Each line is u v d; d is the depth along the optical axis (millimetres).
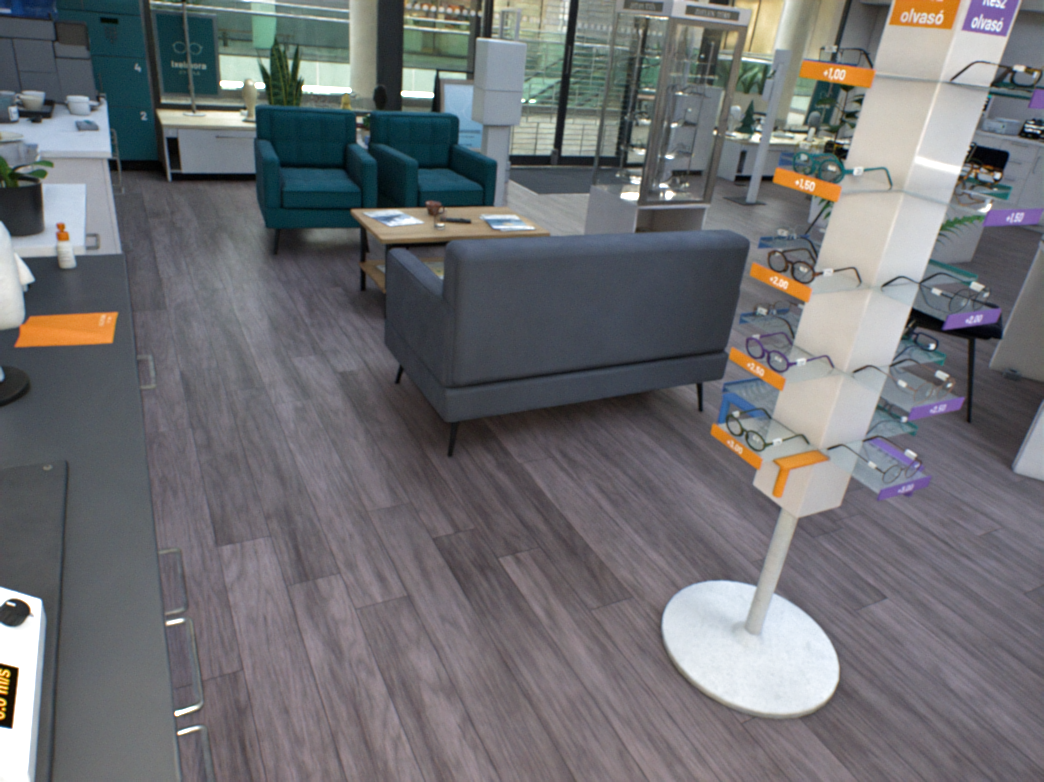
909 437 3262
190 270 4205
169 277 4075
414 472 2628
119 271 1613
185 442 2650
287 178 4579
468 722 1731
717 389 3503
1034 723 1900
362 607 2022
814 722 1832
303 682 1784
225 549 2173
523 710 1776
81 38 3342
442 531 2349
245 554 2162
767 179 8922
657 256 2714
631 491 2660
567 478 2693
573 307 2642
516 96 5585
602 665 1926
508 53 5411
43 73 3336
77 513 889
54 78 3362
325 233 5117
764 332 4255
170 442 2640
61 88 3390
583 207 6639
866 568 2401
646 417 3178
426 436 2855
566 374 2785
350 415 2938
